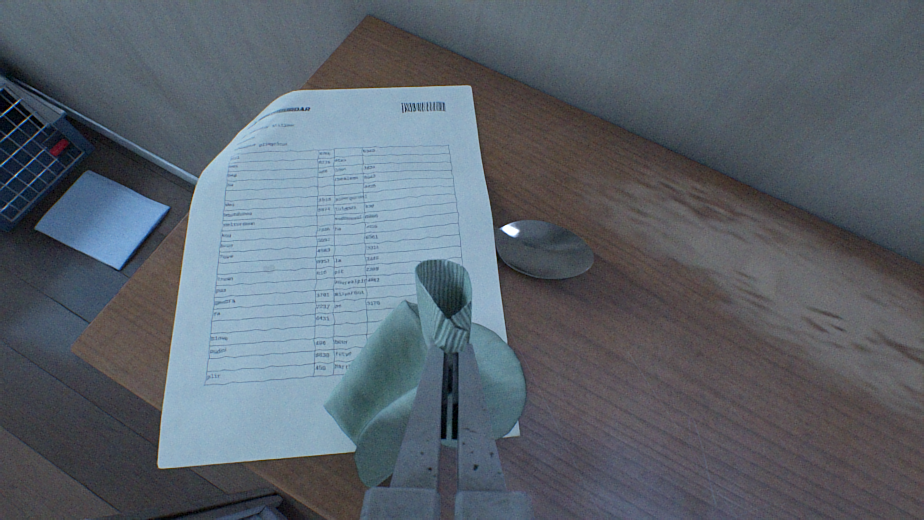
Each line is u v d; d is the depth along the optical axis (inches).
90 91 41.19
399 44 16.20
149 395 11.29
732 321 12.79
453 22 15.24
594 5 12.44
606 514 10.77
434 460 5.00
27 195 47.71
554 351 12.22
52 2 29.54
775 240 13.87
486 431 5.42
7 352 41.68
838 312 13.03
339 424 11.04
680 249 13.59
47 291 44.04
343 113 14.88
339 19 17.79
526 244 13.29
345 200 13.63
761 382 12.16
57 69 40.71
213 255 12.77
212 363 11.64
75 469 38.30
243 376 11.56
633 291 13.00
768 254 13.65
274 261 12.79
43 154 49.71
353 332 12.13
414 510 4.26
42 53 39.12
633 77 13.63
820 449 11.57
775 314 12.94
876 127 11.38
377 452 9.42
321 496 10.63
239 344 11.86
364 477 9.91
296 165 14.03
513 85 15.72
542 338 12.34
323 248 13.02
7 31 38.95
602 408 11.71
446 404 6.06
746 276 13.35
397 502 4.33
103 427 39.67
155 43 27.12
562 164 14.55
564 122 15.21
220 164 14.05
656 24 12.04
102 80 37.15
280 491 38.46
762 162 13.80
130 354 11.65
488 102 15.38
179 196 48.71
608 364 12.16
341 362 11.82
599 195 14.18
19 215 46.14
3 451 38.52
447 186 13.75
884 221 13.36
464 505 4.31
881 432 11.80
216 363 11.65
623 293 12.96
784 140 12.88
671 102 13.69
